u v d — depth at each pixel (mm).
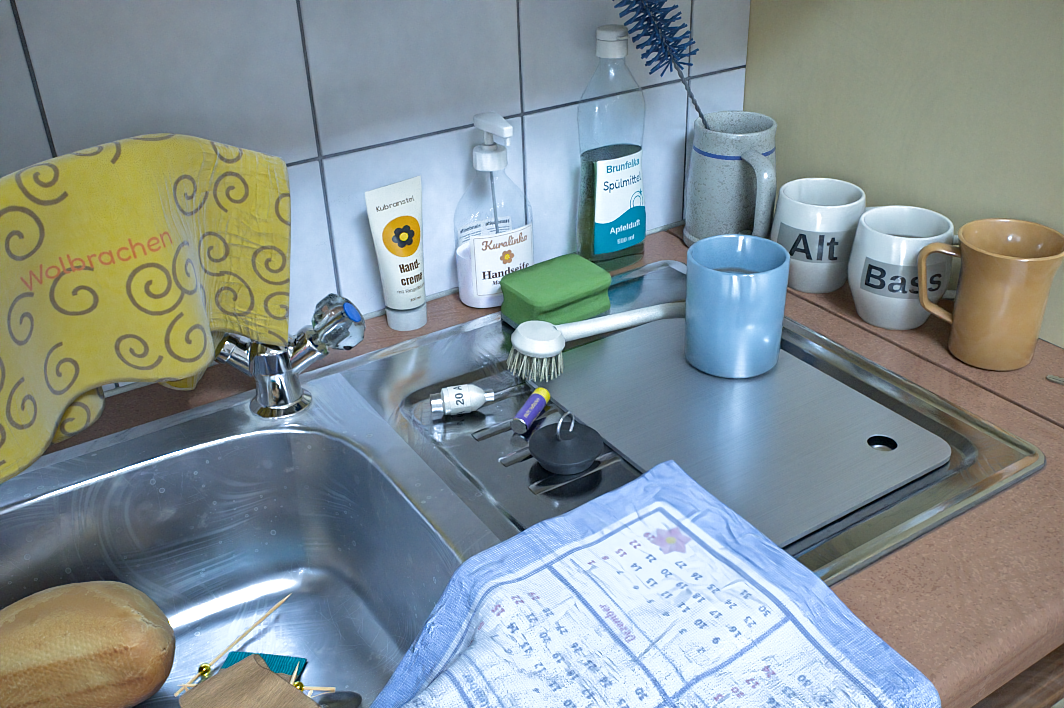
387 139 901
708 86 1078
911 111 936
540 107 974
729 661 574
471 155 954
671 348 892
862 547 659
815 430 777
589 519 693
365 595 828
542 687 560
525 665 574
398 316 931
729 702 548
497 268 951
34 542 743
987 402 806
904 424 780
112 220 647
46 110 743
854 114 992
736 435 774
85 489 750
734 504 702
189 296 690
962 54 875
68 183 624
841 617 602
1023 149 853
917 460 740
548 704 547
